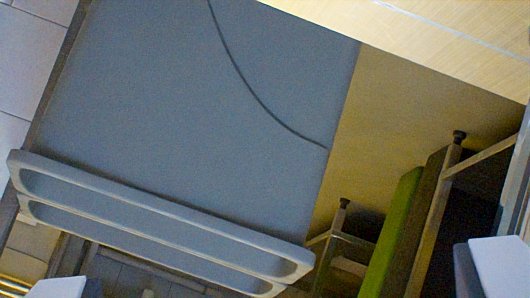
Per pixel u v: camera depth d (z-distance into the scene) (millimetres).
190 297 7093
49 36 2417
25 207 2290
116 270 7038
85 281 163
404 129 4043
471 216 3969
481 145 3945
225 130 1955
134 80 1955
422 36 829
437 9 780
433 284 3888
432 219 3797
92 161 1916
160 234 2151
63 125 1927
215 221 1906
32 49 2405
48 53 2410
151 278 7069
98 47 1964
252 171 1947
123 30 1974
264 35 2009
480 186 3769
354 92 3850
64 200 2136
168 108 1950
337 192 5144
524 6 736
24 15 2415
